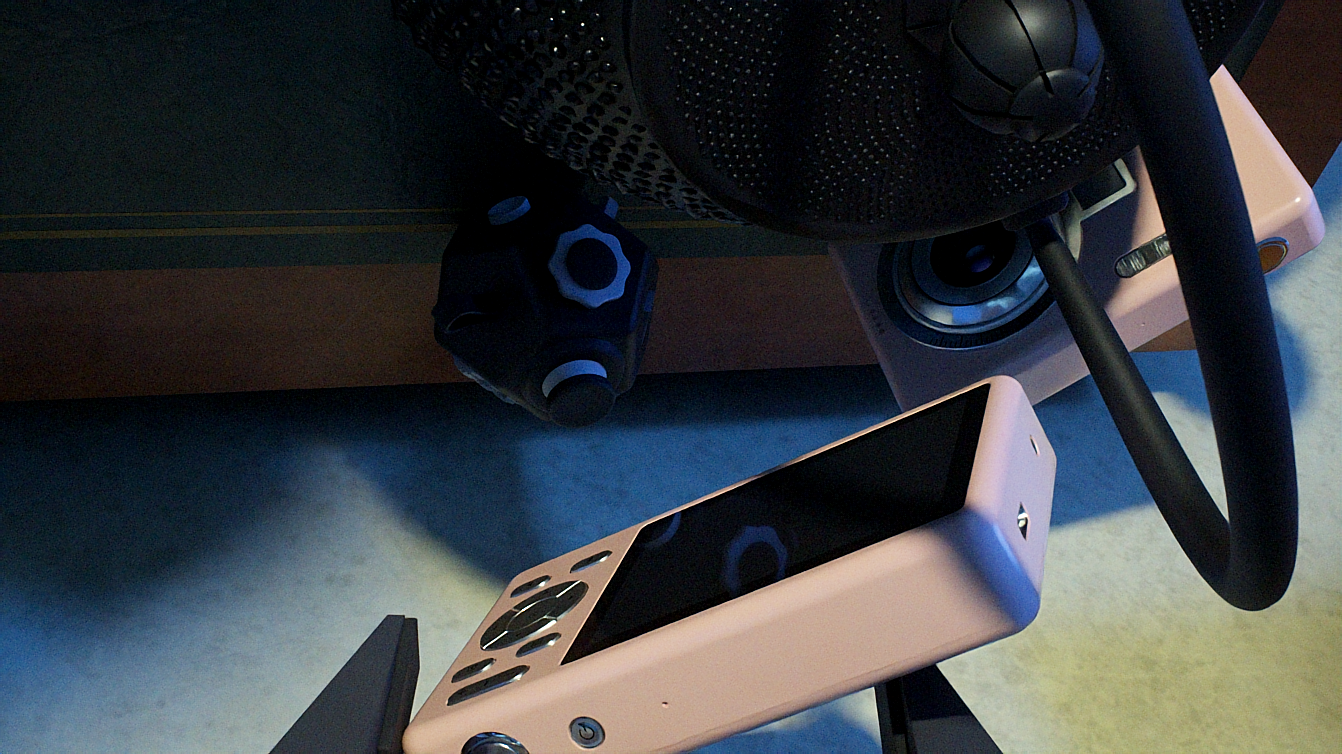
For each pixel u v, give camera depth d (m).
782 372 0.514
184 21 0.347
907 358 0.411
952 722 0.273
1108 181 0.407
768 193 0.276
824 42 0.256
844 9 0.252
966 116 0.248
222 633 0.412
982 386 0.296
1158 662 0.474
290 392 0.466
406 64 0.369
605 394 0.373
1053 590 0.482
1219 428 0.199
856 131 0.271
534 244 0.371
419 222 0.403
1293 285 0.602
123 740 0.387
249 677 0.406
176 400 0.455
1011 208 0.294
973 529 0.246
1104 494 0.512
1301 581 0.507
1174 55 0.165
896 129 0.273
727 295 0.450
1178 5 0.165
